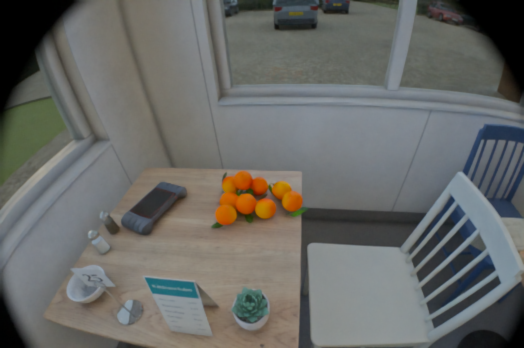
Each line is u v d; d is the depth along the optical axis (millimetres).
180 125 1382
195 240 754
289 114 1265
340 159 1418
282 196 830
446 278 1374
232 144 1433
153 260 706
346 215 1724
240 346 527
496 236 563
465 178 697
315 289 916
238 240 746
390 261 983
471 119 1137
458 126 1176
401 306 843
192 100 1269
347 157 1403
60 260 795
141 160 1268
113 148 1052
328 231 1697
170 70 1167
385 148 1331
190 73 1170
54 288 764
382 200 1595
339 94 1222
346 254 1022
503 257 526
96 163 957
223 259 698
